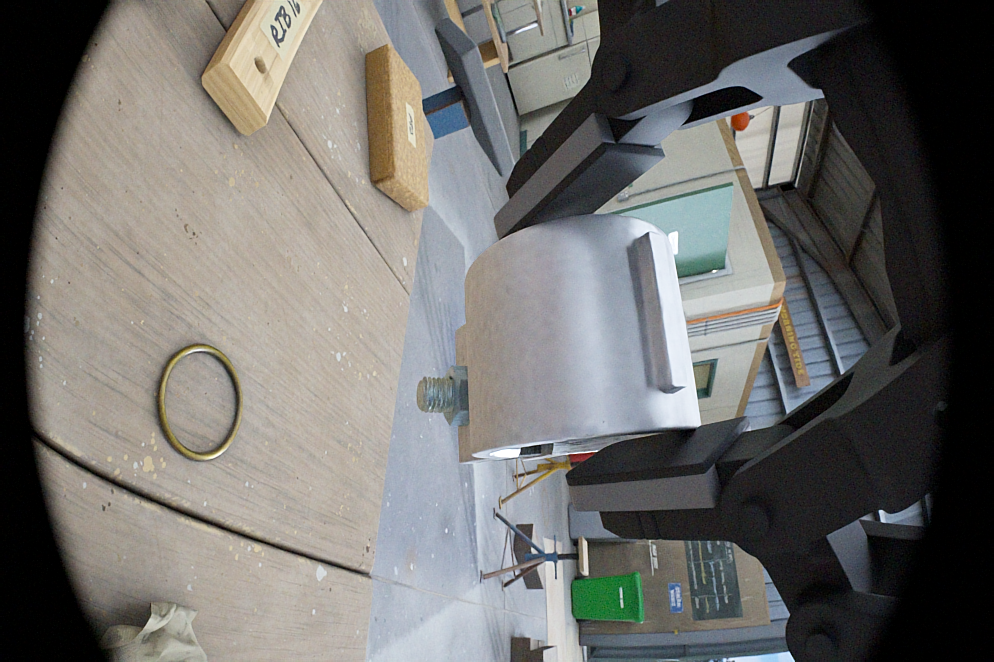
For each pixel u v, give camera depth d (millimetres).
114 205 148
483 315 97
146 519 146
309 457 240
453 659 1998
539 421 82
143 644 120
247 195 218
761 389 5936
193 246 183
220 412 188
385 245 354
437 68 2846
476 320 100
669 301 85
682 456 75
